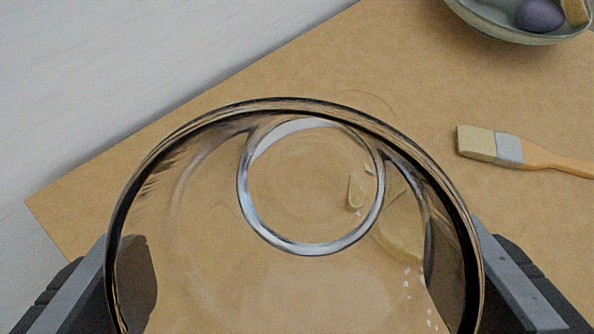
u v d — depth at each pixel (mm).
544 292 70
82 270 76
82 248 409
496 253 75
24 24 336
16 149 409
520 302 63
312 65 611
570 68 689
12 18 326
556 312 61
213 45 537
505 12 727
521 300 63
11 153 407
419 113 580
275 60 608
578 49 726
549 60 695
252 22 567
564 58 704
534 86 648
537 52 704
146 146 490
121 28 412
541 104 624
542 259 466
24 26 337
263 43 621
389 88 602
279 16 607
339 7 728
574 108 629
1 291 528
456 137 561
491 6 732
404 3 741
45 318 65
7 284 529
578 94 651
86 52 399
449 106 596
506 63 674
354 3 761
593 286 454
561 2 621
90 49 400
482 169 534
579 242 486
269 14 585
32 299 592
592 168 541
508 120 594
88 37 390
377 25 691
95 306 71
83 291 71
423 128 564
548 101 631
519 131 584
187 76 537
